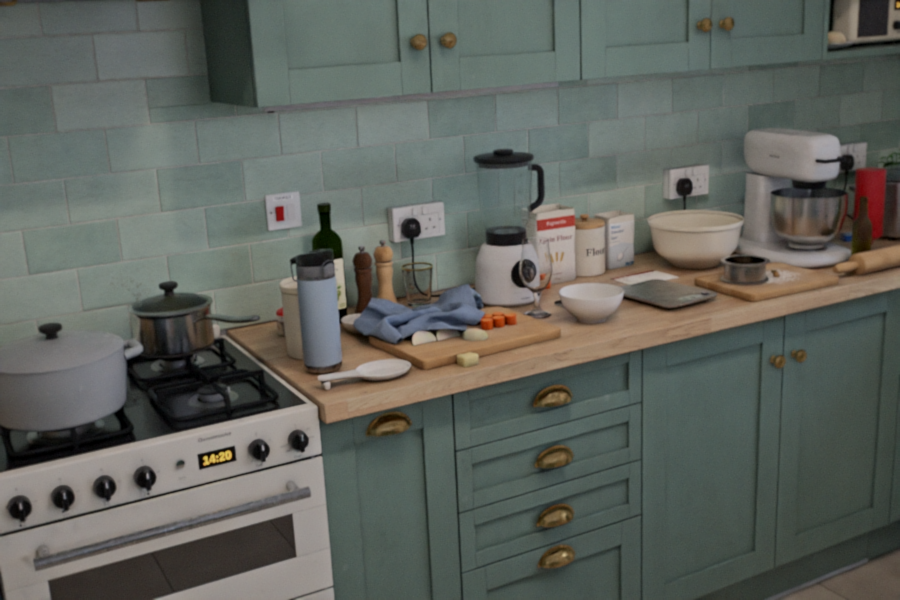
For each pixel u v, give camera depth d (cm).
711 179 310.9
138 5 222.0
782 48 269.8
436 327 223.0
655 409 241.0
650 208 301.9
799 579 290.1
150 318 214.9
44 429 178.5
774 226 282.9
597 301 231.7
